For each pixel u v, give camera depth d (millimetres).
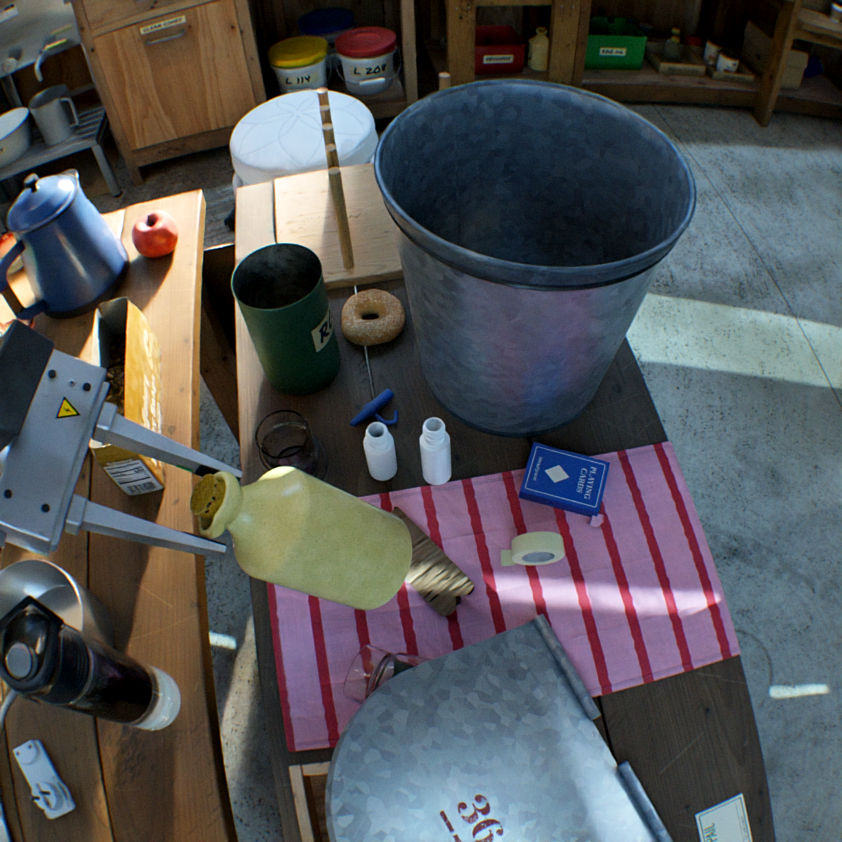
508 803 521
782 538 1449
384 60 2005
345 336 862
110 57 1670
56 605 661
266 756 1256
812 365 1696
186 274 906
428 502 753
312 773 566
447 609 681
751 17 2431
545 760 567
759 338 1745
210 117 2000
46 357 347
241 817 1186
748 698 622
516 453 782
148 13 1571
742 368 1695
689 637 661
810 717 1221
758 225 1984
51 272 800
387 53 1980
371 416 808
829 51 2567
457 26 1831
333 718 637
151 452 459
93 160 2290
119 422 443
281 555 462
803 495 1501
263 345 746
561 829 521
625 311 595
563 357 628
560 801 542
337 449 792
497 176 741
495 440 791
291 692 651
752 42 2193
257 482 488
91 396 424
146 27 1614
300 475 489
